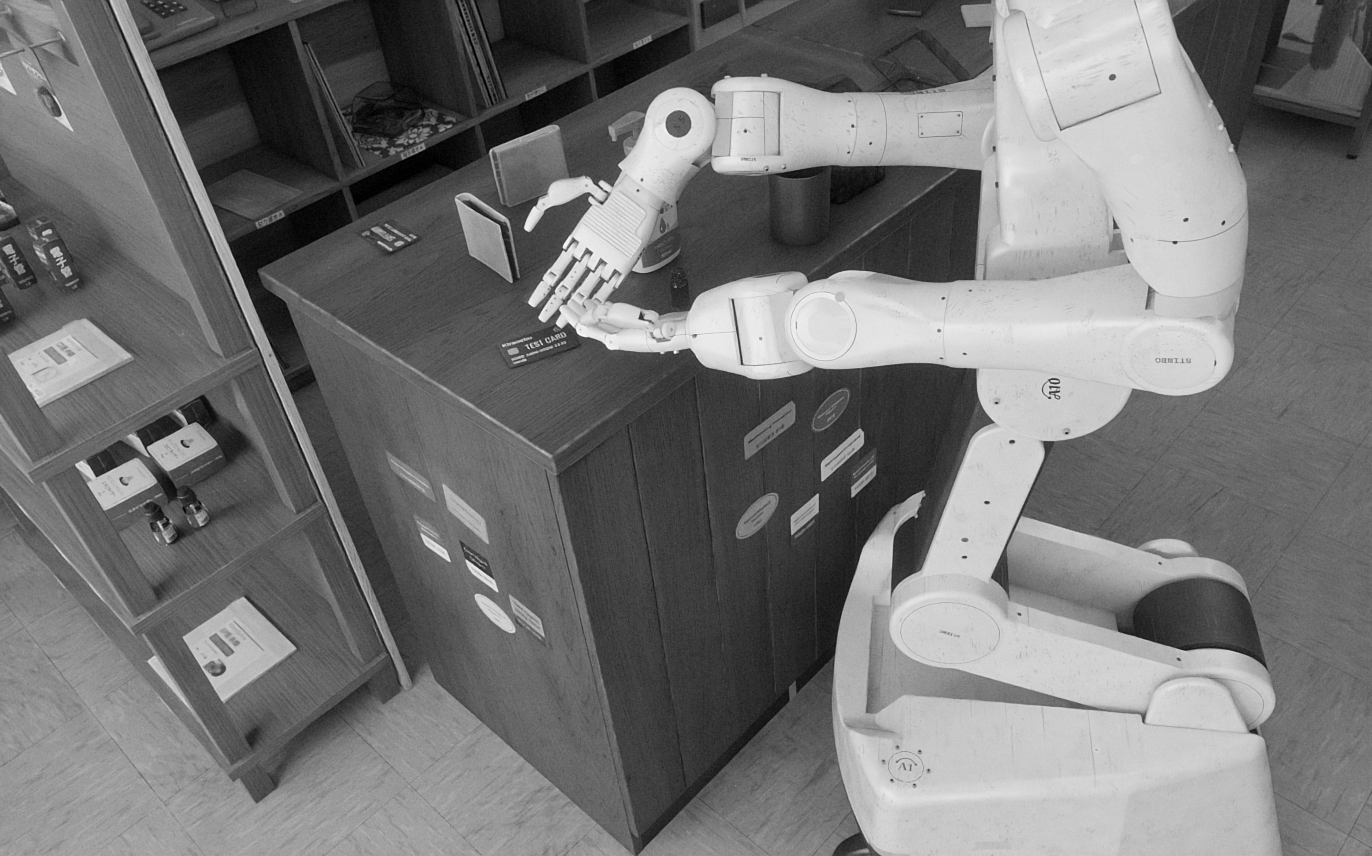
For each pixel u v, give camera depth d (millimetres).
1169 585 1514
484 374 1254
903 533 1503
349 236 1513
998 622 1394
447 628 1799
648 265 1376
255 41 2476
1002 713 1470
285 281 1437
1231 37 2166
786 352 1054
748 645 1700
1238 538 2165
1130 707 1466
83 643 2183
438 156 2994
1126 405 2484
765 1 3951
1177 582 1510
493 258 1399
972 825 1419
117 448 1840
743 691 1756
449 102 2807
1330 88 3196
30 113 1650
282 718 1866
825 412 1570
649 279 1376
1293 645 1968
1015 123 1003
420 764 1917
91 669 2132
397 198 2809
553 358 1267
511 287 1386
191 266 1398
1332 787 1760
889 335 996
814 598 1810
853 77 1778
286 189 2552
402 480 1548
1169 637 1459
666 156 1178
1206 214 797
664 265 1398
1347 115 3423
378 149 2674
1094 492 2288
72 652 2168
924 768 1417
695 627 1552
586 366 1251
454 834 1813
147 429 1791
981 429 1246
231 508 1708
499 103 2831
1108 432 2422
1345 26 3005
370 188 2860
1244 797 1437
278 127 2642
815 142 1188
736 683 1725
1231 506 2230
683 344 1129
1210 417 2434
